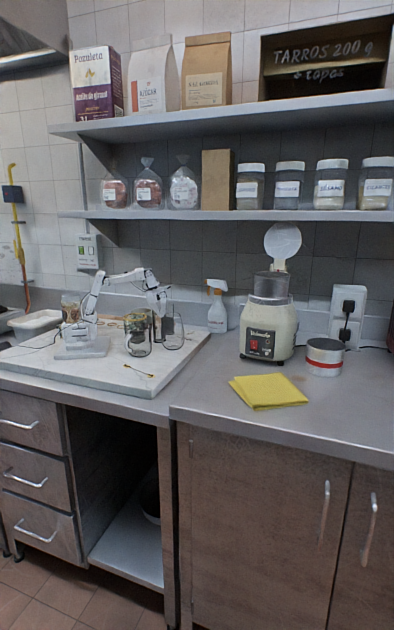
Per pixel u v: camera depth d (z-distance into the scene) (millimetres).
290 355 1041
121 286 1597
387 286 1200
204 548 914
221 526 869
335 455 694
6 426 1072
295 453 733
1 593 1227
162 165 1363
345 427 728
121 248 1538
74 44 1350
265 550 840
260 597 892
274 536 817
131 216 1200
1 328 1569
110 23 1279
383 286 1205
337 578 787
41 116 1492
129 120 1105
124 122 1112
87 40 1327
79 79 1209
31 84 1465
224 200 1155
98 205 1504
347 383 921
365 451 669
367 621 792
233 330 1344
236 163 1262
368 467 683
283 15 1085
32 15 1177
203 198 1177
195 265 1435
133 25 1252
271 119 1030
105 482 1227
